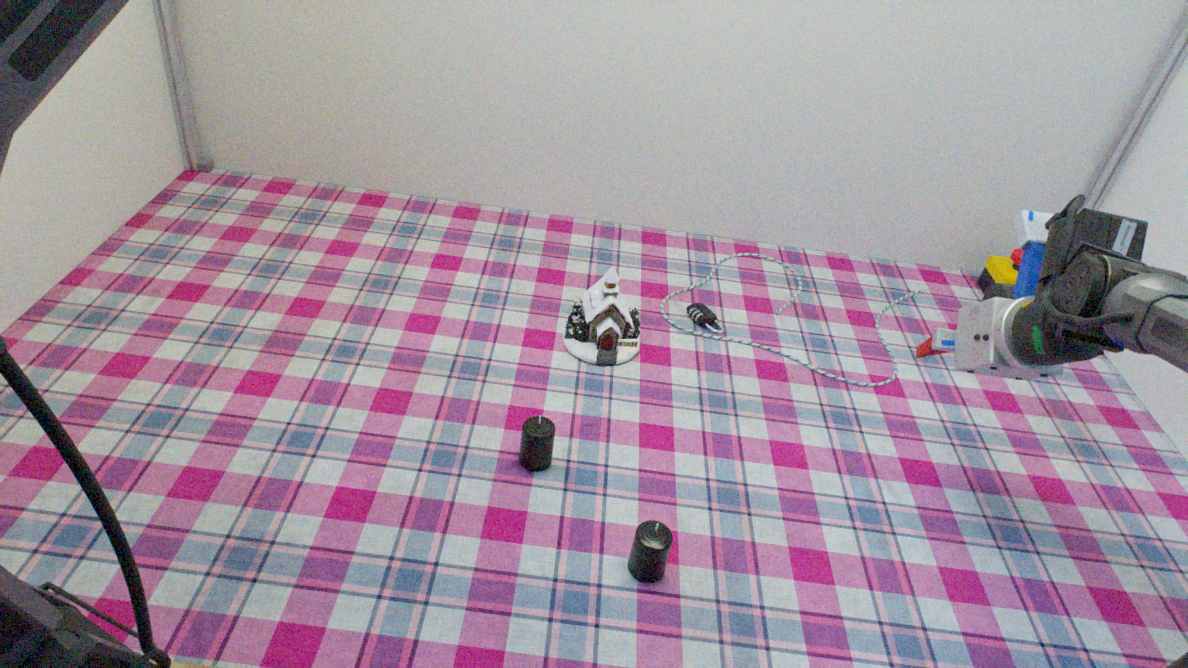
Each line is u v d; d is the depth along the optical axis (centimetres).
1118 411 102.8
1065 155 116.4
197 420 83.1
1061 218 69.1
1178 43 104.3
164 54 115.3
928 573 77.7
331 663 63.4
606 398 93.3
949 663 69.9
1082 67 108.9
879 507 84.1
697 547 77.1
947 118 114.4
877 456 90.5
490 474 81.6
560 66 114.1
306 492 77.0
